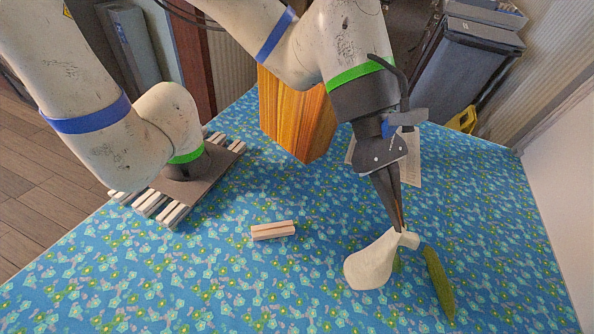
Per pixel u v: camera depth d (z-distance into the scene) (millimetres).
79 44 323
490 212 826
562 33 1352
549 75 1312
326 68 340
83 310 501
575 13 1315
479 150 1068
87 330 480
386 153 361
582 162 777
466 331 563
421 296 605
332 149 950
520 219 821
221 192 746
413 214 779
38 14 276
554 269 704
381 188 374
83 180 1536
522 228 795
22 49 285
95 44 1587
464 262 684
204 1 376
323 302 568
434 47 1958
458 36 1556
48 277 534
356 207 770
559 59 1287
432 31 1964
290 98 744
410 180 884
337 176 853
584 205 715
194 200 660
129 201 686
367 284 488
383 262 431
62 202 1416
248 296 557
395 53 3837
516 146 1075
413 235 382
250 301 550
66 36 305
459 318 580
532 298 636
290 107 766
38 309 493
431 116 1945
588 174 742
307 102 697
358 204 779
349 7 298
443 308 582
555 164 873
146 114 493
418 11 6166
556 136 921
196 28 1174
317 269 619
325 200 774
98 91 353
